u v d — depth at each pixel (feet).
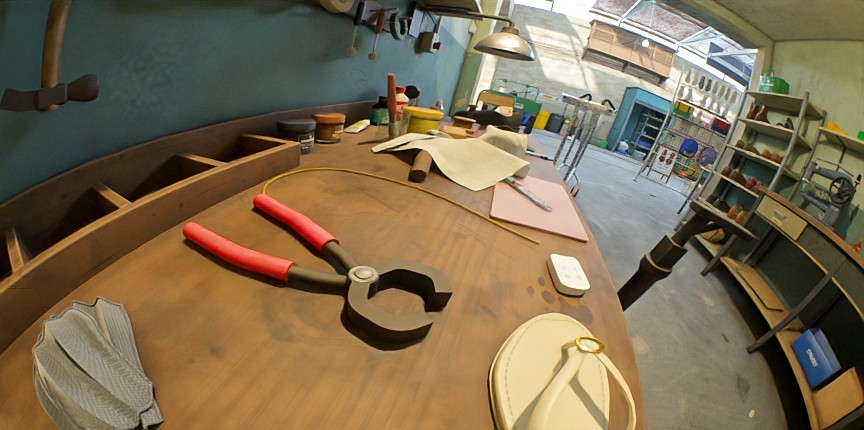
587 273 0.869
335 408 0.367
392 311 0.615
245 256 0.606
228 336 0.447
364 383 0.429
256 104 1.329
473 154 1.664
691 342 2.620
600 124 22.889
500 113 3.656
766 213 2.919
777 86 2.645
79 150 0.503
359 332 0.542
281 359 0.437
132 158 0.719
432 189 1.305
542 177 1.844
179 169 0.952
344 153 1.597
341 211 0.988
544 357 0.499
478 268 0.817
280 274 0.598
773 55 2.660
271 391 0.366
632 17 15.218
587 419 0.346
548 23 18.865
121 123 0.642
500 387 0.424
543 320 0.597
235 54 1.002
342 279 0.624
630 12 14.565
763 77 3.042
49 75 0.210
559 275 0.782
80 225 0.550
